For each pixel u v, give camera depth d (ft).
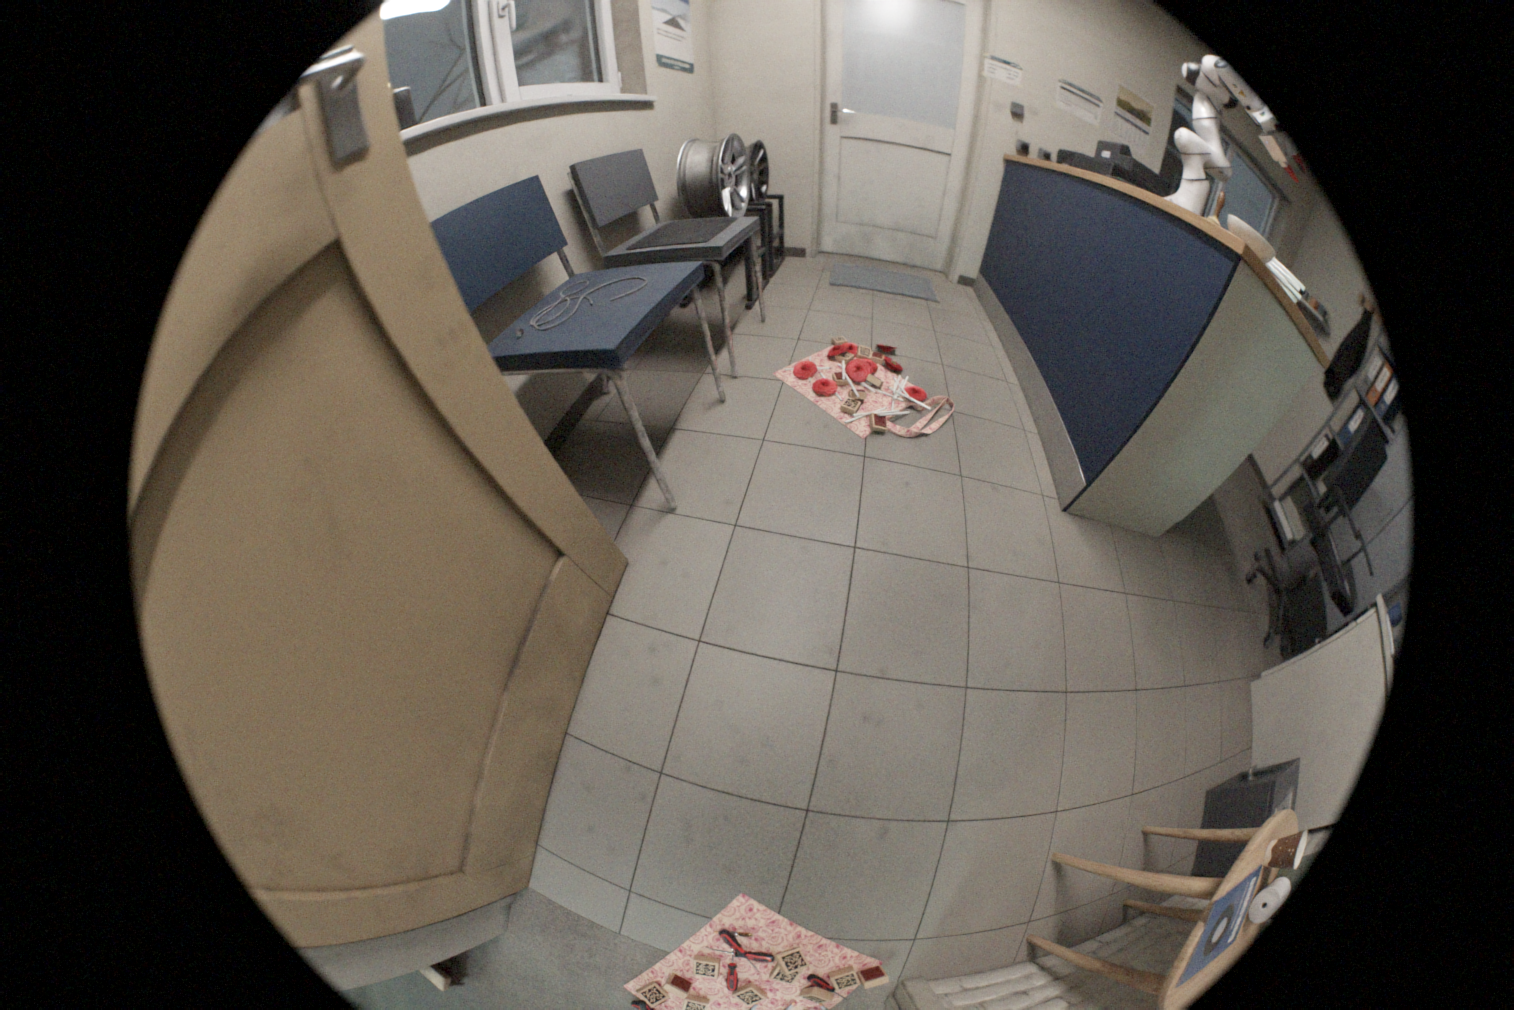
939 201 5.071
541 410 3.177
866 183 5.193
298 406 0.404
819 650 2.441
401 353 0.736
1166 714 1.733
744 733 2.140
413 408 0.883
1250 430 1.216
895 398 3.694
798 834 1.751
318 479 0.531
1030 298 3.658
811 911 1.419
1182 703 1.730
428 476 1.020
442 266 0.755
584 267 3.086
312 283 0.300
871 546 2.868
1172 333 1.347
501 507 1.470
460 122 0.846
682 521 3.034
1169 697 1.812
